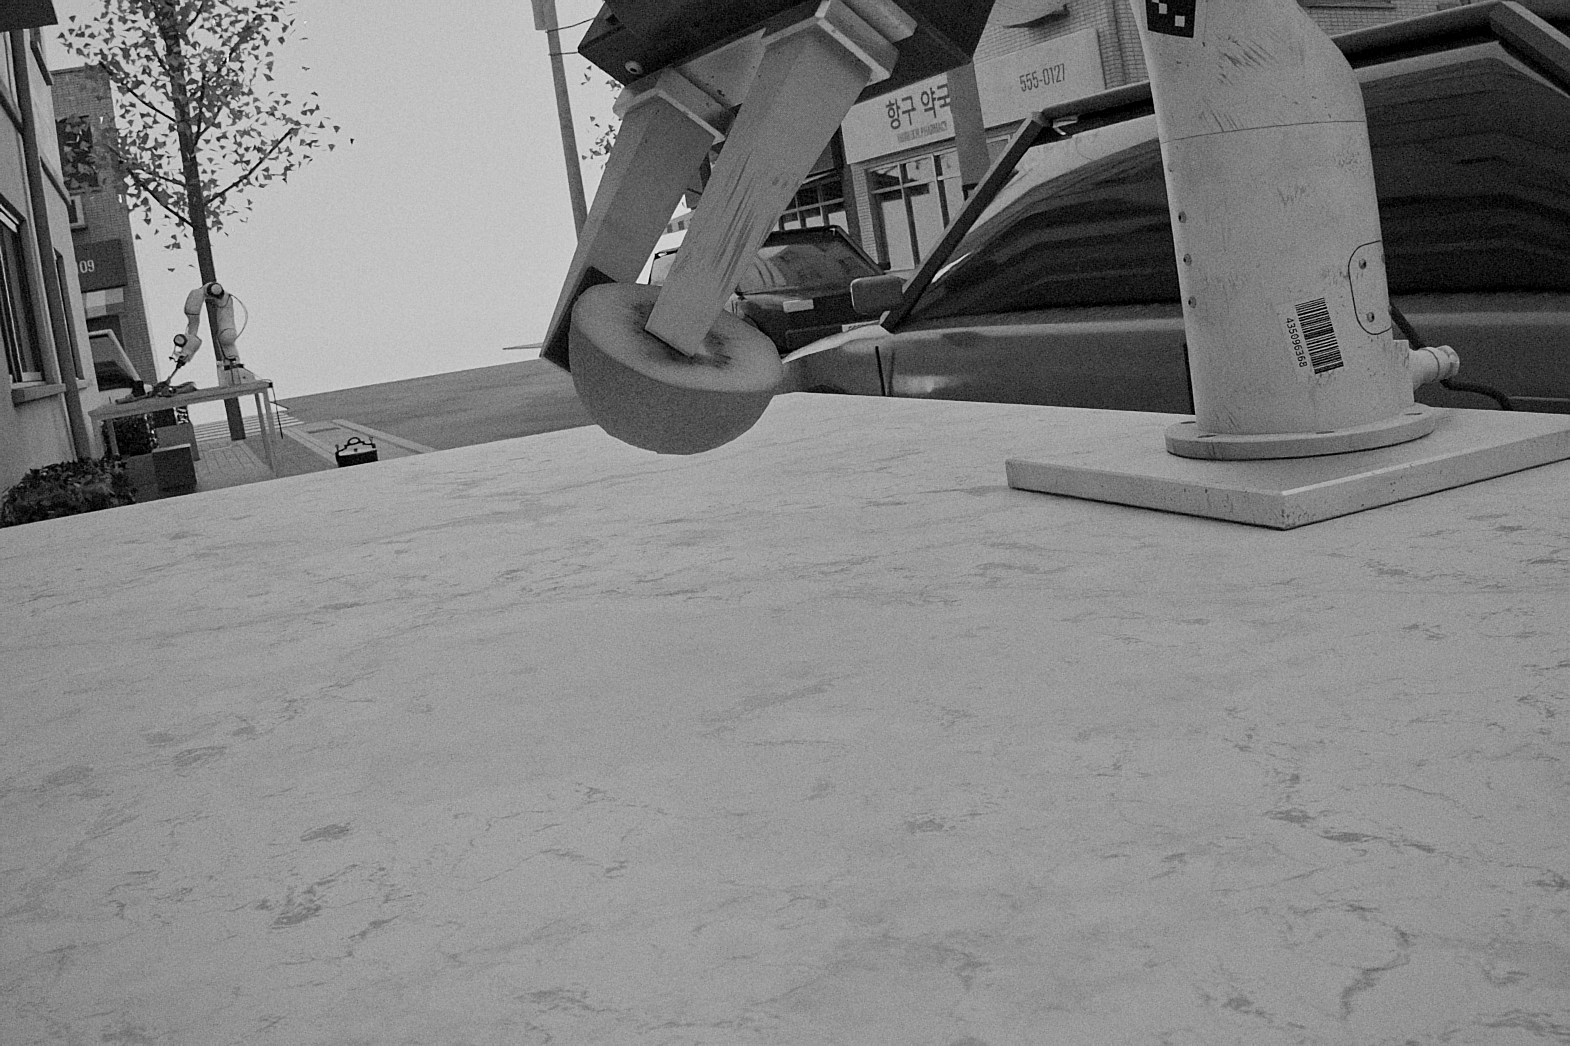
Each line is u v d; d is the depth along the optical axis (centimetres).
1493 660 36.1
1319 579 47.1
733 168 36.5
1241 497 57.0
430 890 30.2
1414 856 25.6
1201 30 61.0
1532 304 228.7
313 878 31.5
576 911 28.4
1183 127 63.3
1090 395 339.2
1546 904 22.8
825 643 47.4
